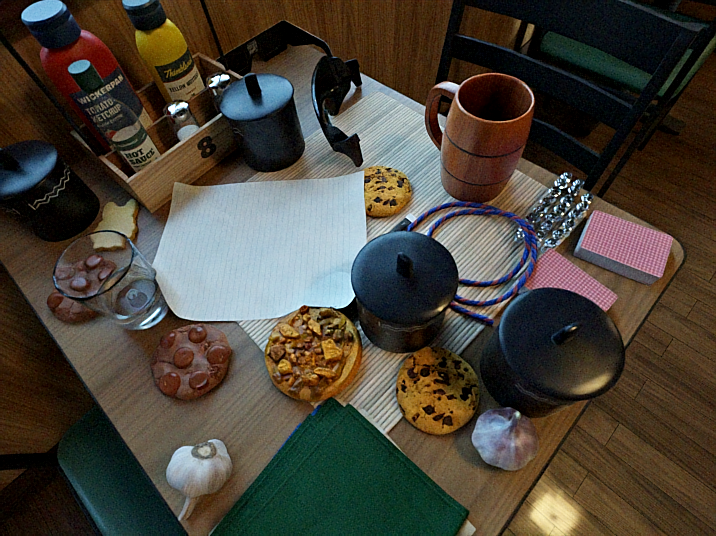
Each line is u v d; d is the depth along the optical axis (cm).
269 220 53.5
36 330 79.9
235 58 67.0
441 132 54.6
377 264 37.9
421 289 36.2
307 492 36.5
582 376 31.8
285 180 56.8
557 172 150.6
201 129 54.6
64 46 46.1
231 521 36.1
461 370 40.7
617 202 142.0
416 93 131.3
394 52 110.5
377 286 36.8
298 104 65.2
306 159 58.6
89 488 67.3
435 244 38.7
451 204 51.9
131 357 45.7
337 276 48.4
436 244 38.7
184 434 41.1
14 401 86.2
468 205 51.9
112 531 64.0
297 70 69.7
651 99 61.8
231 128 53.5
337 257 49.7
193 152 55.6
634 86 108.4
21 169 48.3
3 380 81.2
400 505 35.5
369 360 43.2
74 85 48.3
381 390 41.6
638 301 44.4
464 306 45.5
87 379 44.8
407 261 34.9
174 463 35.1
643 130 111.4
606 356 32.4
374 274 37.4
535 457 37.7
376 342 42.8
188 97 59.7
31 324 78.3
